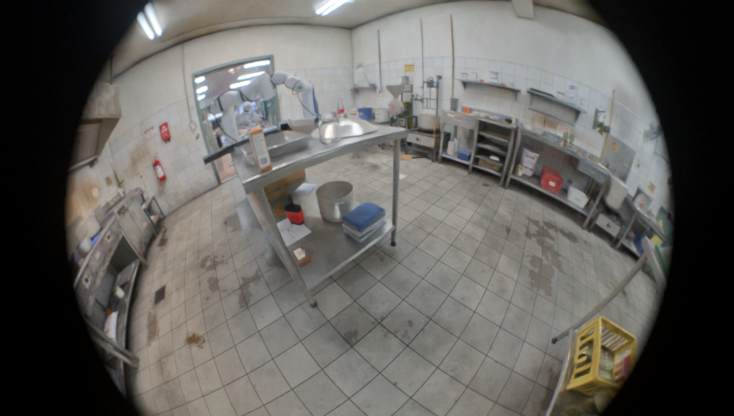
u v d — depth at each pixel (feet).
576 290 2.339
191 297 2.878
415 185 6.881
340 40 9.471
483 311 2.770
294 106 10.173
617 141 2.026
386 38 8.269
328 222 4.211
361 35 9.193
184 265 3.688
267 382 1.828
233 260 4.048
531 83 4.515
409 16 6.340
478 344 2.270
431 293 3.287
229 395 1.399
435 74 7.848
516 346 2.000
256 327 2.662
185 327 2.186
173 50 2.684
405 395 1.786
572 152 3.515
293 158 1.841
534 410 0.844
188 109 5.380
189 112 5.478
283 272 3.823
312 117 4.189
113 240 1.547
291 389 1.811
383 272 3.802
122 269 2.147
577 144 4.018
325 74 10.391
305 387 1.879
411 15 6.224
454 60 6.620
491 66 5.490
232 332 2.462
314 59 9.222
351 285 3.566
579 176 4.457
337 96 11.975
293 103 10.017
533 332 2.079
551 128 4.825
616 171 2.527
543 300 2.538
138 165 3.977
